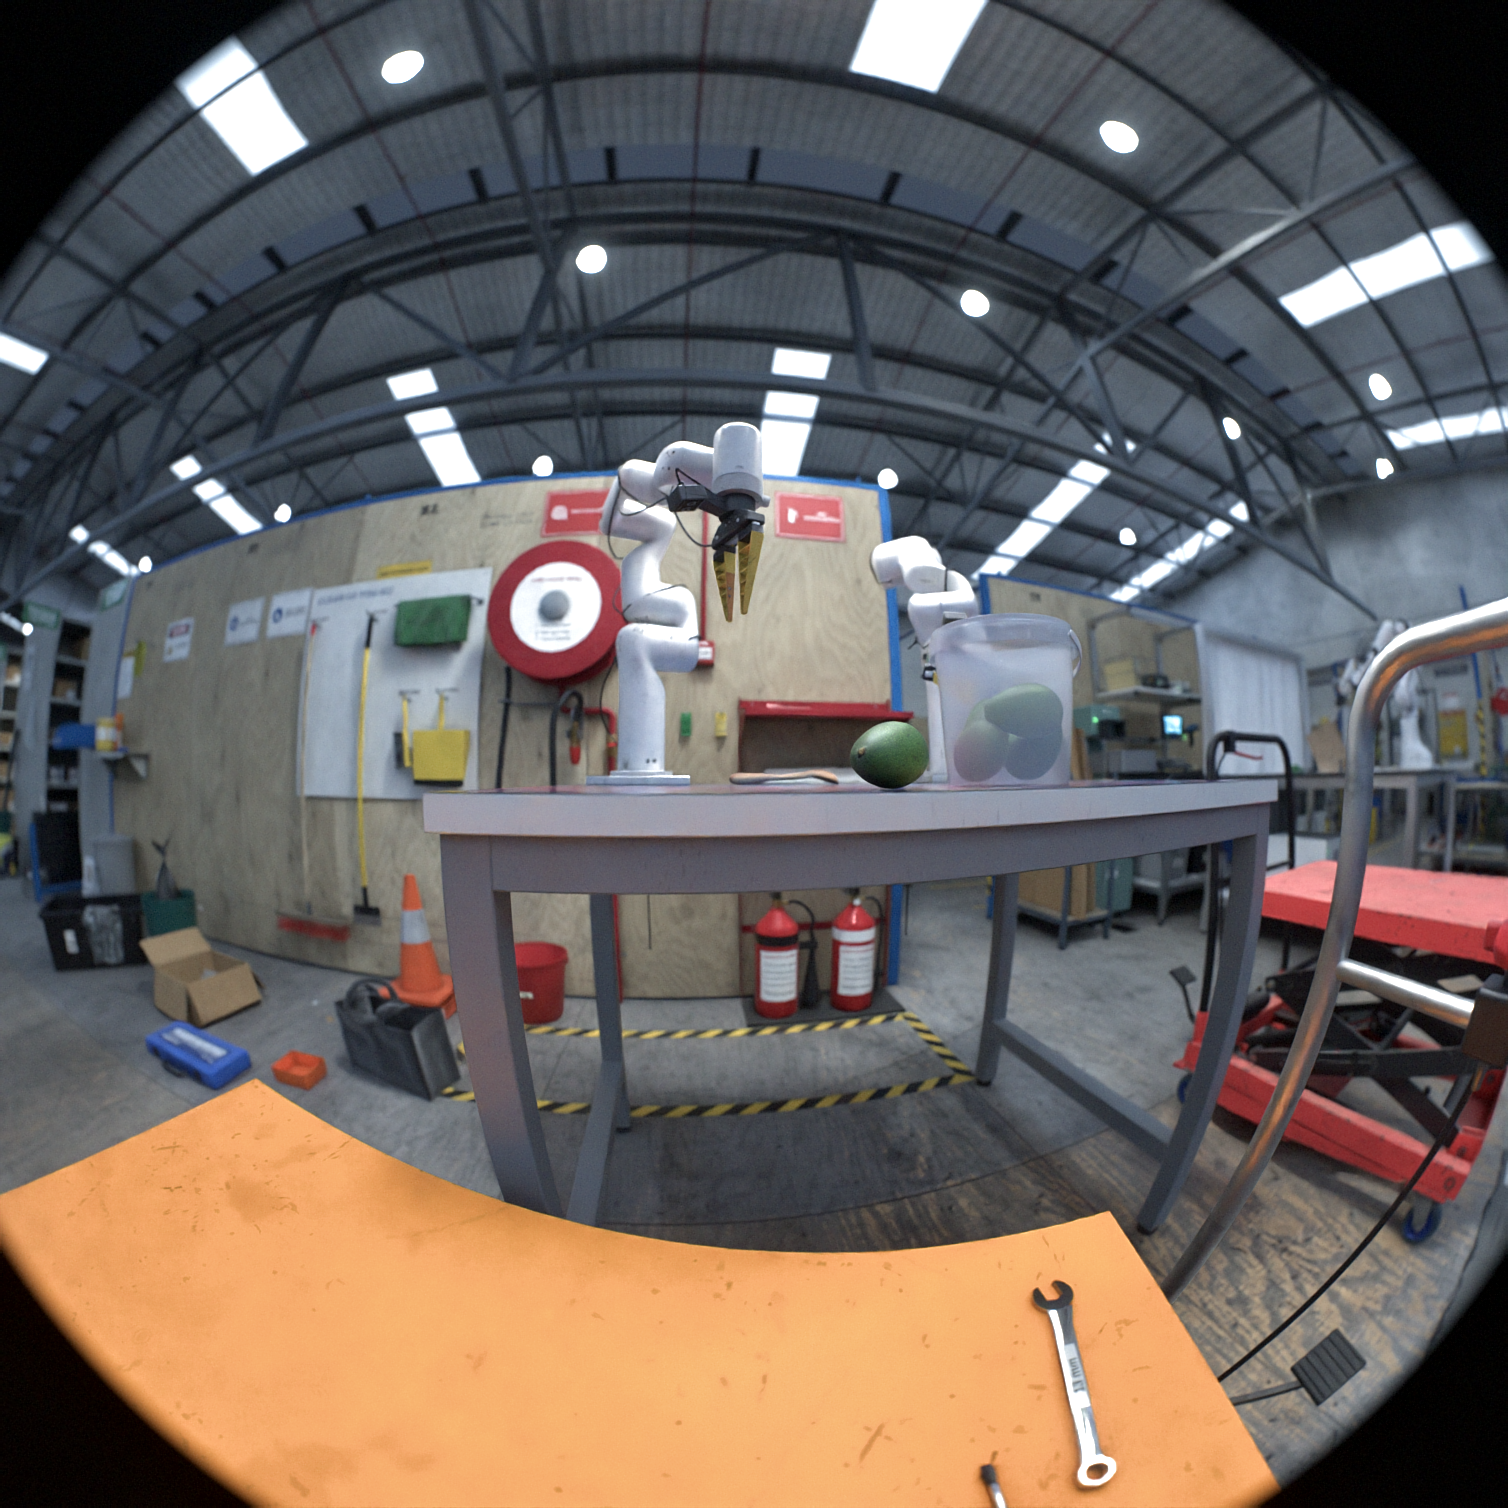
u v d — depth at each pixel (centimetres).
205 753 162.6
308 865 171.2
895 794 41.3
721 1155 97.7
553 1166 87.4
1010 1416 9.2
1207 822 48.8
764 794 39.8
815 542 202.6
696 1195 83.2
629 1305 20.8
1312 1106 44.6
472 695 182.8
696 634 105.4
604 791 45.4
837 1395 13.5
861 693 202.8
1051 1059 94.0
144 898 108.1
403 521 180.7
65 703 155.6
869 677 203.5
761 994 174.1
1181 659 320.1
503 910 39.6
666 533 106.1
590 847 38.6
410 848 178.8
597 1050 145.7
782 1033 162.8
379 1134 81.9
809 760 199.4
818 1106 118.0
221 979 105.9
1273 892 69.8
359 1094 94.7
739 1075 135.3
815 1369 15.8
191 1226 10.3
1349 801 20.1
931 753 111.8
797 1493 6.4
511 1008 38.7
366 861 175.7
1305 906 60.5
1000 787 51.3
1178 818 47.8
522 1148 36.4
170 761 157.8
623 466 90.8
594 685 190.3
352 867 174.6
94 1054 44.1
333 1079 96.9
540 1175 37.1
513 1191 35.9
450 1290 18.2
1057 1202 67.7
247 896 164.7
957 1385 12.7
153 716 155.5
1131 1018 138.6
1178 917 237.2
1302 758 226.0
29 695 119.2
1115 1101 72.0
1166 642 318.1
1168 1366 7.7
